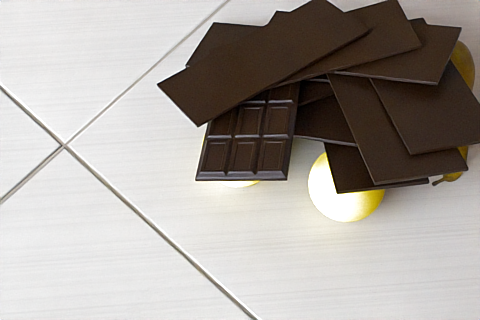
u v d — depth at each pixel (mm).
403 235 868
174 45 942
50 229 866
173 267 854
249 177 775
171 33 947
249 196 881
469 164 896
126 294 844
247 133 808
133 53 938
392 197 882
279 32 870
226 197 880
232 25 938
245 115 826
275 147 792
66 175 887
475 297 847
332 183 823
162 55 937
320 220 873
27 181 884
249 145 798
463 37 948
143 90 922
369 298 845
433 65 814
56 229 866
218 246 862
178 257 858
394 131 785
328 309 841
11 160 892
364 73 825
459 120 784
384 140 777
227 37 923
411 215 876
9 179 885
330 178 824
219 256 858
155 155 896
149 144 900
